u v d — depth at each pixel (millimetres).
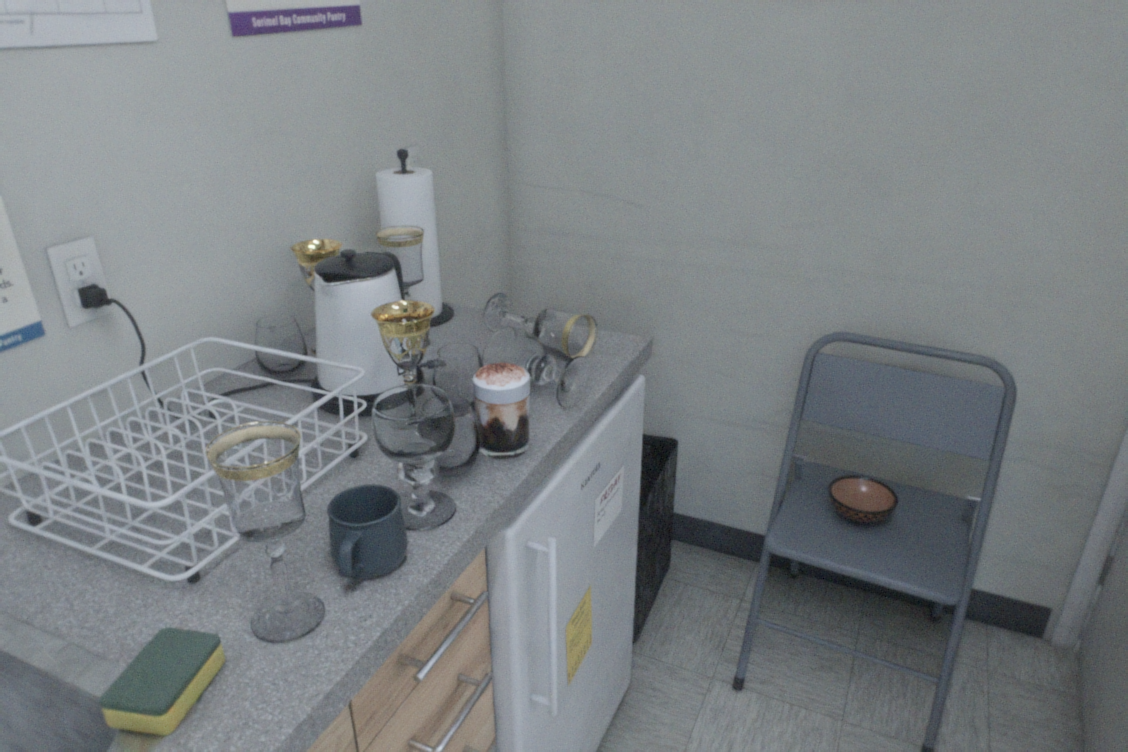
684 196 1989
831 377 1834
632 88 1935
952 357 1725
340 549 838
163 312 1245
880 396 1789
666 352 2186
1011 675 1951
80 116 1069
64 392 1120
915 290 1850
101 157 1107
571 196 2117
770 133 1844
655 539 2069
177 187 1227
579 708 1526
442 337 1519
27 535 969
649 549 2019
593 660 1553
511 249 2261
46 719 803
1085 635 1986
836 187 1831
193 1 1193
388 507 933
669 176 1985
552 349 1469
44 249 1058
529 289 2289
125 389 1209
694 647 2034
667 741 1780
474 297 2124
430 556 933
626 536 1606
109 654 795
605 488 1418
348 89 1534
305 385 1335
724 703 1875
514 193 2185
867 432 1799
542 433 1191
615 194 2063
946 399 1733
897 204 1792
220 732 712
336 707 771
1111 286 1682
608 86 1958
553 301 2272
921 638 2063
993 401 1695
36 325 1063
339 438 1131
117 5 1083
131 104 1133
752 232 1954
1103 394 1772
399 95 1679
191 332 1301
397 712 965
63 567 915
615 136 2001
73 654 790
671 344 2170
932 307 1849
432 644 1015
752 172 1897
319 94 1466
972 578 1701
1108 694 1661
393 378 1245
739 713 1849
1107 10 1504
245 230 1365
